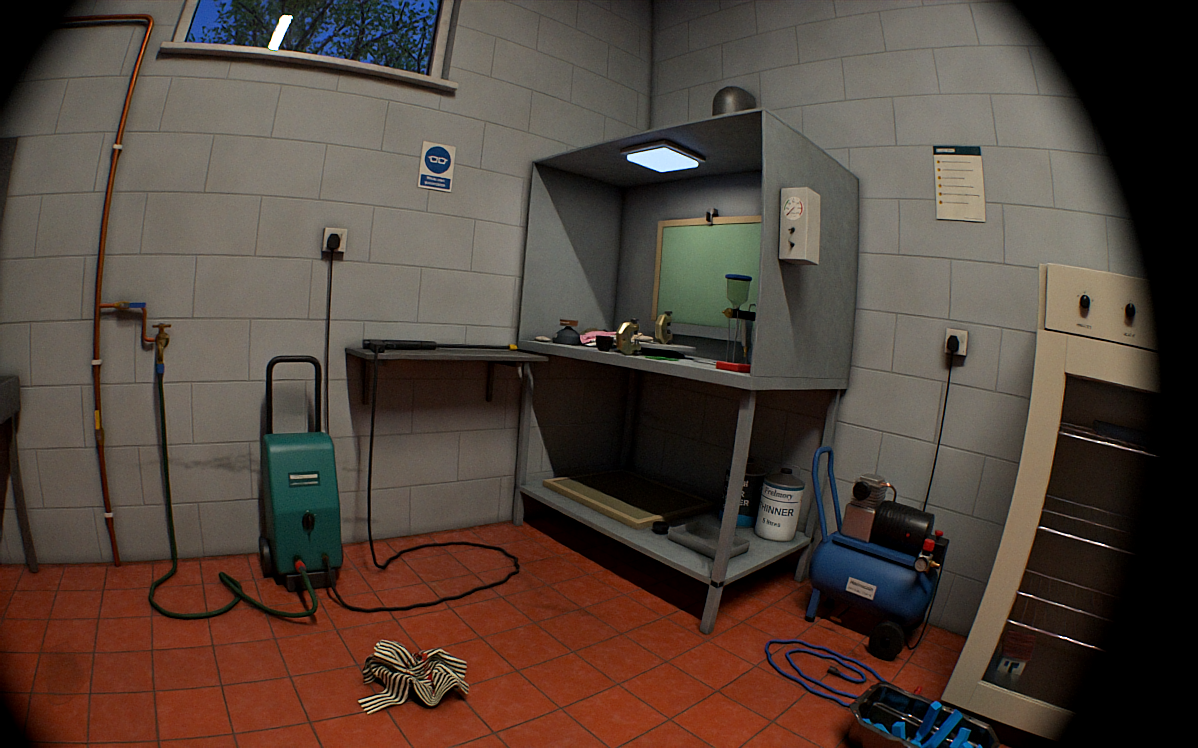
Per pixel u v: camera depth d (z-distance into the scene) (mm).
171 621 1329
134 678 1017
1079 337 794
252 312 1787
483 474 2492
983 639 973
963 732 832
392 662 1267
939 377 1625
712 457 2519
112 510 1533
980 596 1437
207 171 1575
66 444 1406
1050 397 872
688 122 1622
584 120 2479
